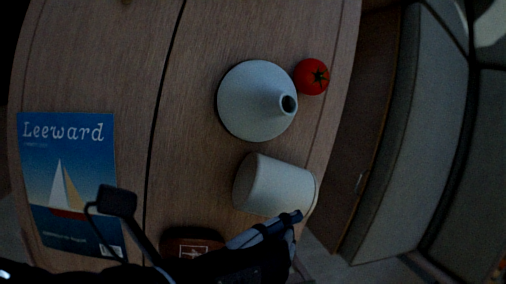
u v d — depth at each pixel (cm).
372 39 69.6
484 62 49.8
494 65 44.7
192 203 33.8
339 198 78.4
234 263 14.6
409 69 51.4
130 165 29.9
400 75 55.1
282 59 31.2
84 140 26.5
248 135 25.4
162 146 30.4
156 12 25.1
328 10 30.6
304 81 28.7
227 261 14.5
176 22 26.5
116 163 29.2
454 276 52.1
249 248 16.1
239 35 28.8
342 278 134.5
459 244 55.6
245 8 27.9
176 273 11.5
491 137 48.9
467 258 49.0
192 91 29.5
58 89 23.9
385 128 61.1
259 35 29.5
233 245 16.3
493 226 41.2
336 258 124.2
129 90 27.2
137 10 24.3
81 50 23.5
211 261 14.3
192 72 28.8
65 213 28.1
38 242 28.0
